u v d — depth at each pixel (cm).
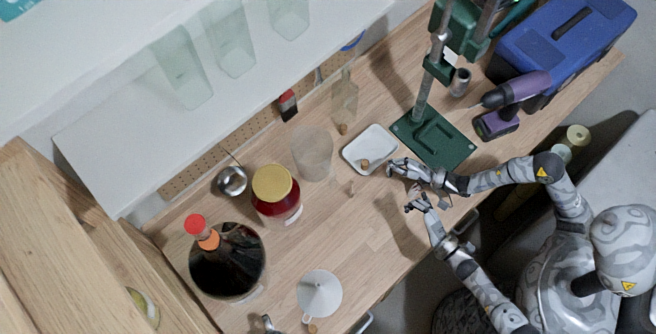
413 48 157.5
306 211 136.4
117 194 81.1
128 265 101.8
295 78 90.0
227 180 134.7
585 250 113.1
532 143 143.9
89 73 47.9
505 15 162.2
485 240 222.7
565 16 139.5
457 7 98.7
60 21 50.0
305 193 138.5
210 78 89.8
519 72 138.2
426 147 140.9
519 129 145.7
